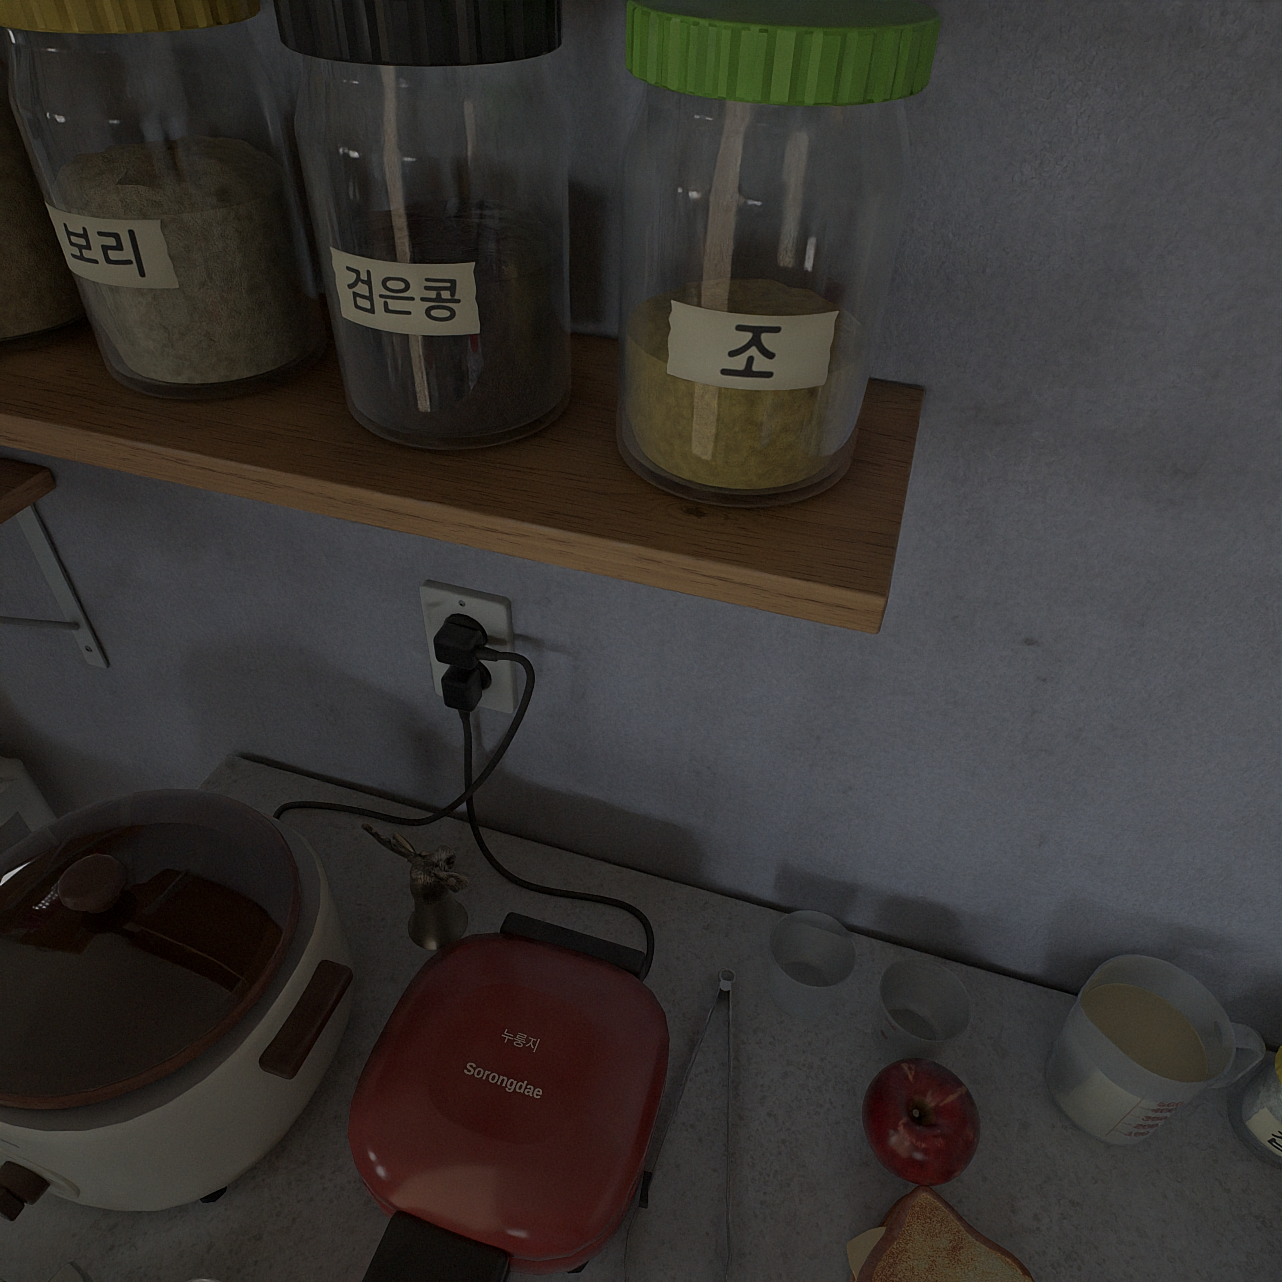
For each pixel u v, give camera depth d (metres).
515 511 0.405
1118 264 0.446
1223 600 0.537
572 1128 0.602
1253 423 0.472
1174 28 0.386
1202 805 0.634
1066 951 0.772
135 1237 0.634
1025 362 0.488
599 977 0.686
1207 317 0.449
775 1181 0.673
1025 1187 0.675
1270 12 0.374
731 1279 0.626
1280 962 0.705
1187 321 0.453
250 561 0.777
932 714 0.656
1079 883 0.717
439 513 0.409
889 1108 0.639
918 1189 0.637
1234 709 0.580
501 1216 0.571
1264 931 0.690
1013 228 0.450
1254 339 0.449
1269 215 0.416
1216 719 0.588
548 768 0.830
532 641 0.734
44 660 0.978
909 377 0.511
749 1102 0.715
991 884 0.749
